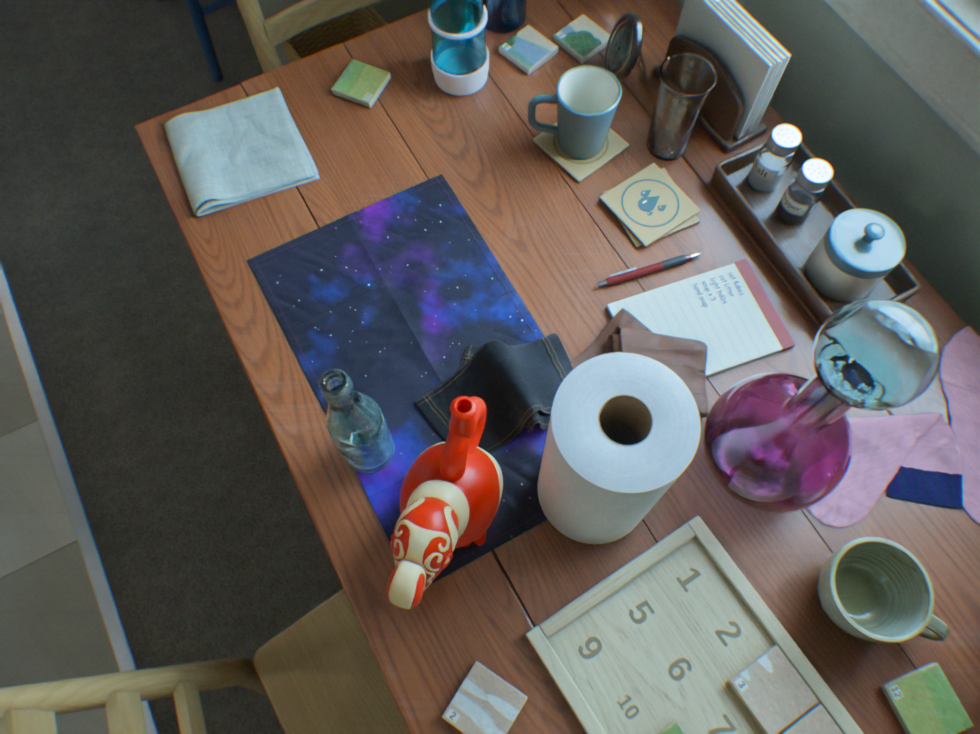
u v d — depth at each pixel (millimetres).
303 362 890
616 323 896
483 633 769
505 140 1020
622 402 639
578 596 783
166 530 1557
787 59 892
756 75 912
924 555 798
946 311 913
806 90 1079
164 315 1756
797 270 900
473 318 912
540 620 774
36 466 1613
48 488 1594
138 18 2131
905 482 828
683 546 798
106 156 1940
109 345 1726
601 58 1077
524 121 1033
